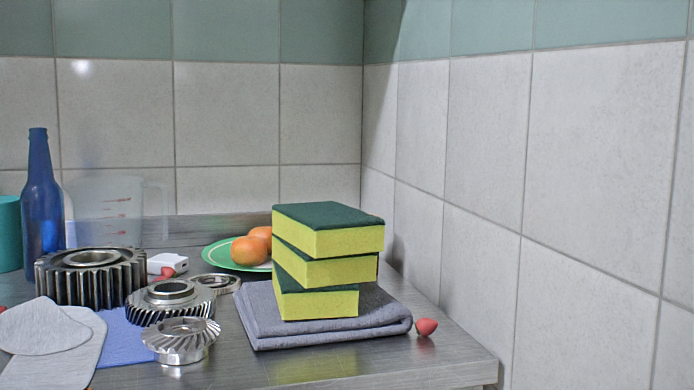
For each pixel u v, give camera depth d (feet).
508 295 2.239
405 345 2.353
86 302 2.602
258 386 2.013
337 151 3.965
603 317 1.734
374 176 3.750
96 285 2.592
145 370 2.109
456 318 2.670
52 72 3.427
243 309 2.605
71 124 3.497
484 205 2.401
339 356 2.247
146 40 3.538
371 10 3.728
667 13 1.481
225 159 3.773
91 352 2.213
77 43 3.439
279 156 3.868
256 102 3.771
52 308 2.529
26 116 3.425
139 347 2.281
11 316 2.408
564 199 1.899
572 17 1.839
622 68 1.636
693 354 1.428
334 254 2.340
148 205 3.688
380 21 3.569
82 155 3.539
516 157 2.164
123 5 3.475
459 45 2.580
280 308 2.441
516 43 2.146
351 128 3.967
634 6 1.588
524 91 2.103
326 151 3.944
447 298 2.756
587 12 1.771
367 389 2.115
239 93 3.733
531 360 2.101
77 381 2.004
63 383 1.986
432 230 2.905
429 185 2.926
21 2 3.330
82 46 3.449
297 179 3.921
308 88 3.847
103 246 2.987
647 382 1.575
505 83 2.224
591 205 1.775
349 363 2.192
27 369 2.071
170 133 3.657
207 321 2.295
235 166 3.800
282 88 3.801
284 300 2.358
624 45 1.632
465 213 2.564
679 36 1.450
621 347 1.665
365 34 3.857
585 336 1.814
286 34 3.757
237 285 2.935
